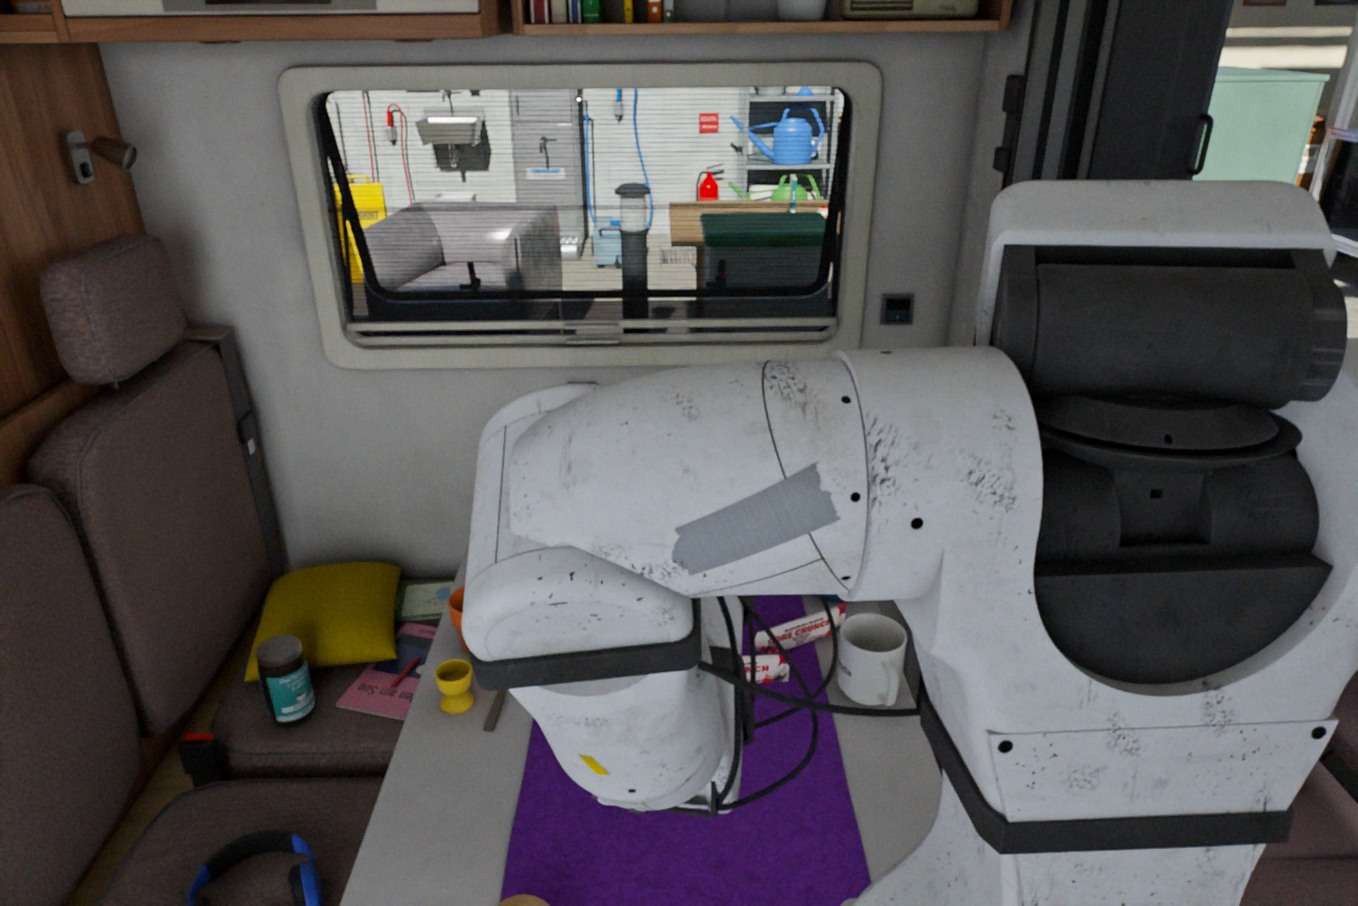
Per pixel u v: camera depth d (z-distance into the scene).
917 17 1.404
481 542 0.364
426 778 1.042
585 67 1.510
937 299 1.707
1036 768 0.364
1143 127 1.374
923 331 1.734
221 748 1.461
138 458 1.376
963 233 1.633
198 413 1.556
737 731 0.558
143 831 1.348
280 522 1.898
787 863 0.932
